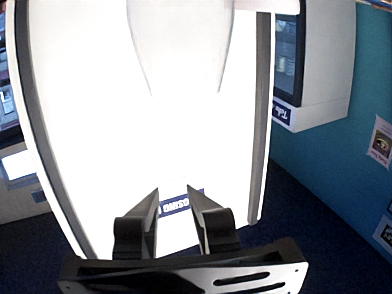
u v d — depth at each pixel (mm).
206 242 172
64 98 524
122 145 640
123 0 481
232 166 829
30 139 522
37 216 3007
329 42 1926
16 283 2031
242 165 846
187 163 750
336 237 2650
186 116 682
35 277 2186
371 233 2432
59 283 128
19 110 480
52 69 482
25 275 2168
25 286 2036
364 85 2176
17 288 1973
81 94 539
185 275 131
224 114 729
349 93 2332
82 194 649
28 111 468
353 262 2309
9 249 2442
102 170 646
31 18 401
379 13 1675
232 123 754
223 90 693
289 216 3009
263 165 843
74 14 447
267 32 630
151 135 663
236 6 424
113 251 154
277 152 3832
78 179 626
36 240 2657
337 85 2197
